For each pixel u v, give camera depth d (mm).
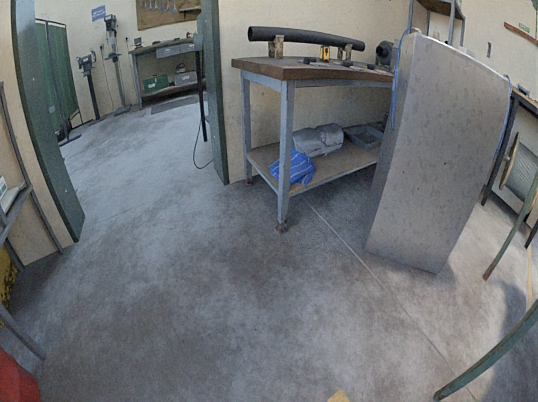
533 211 920
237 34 954
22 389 244
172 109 2821
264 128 1315
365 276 858
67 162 1789
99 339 599
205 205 1213
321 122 1531
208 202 1233
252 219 1130
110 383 493
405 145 660
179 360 607
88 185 1399
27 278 689
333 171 1090
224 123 1161
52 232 796
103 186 1380
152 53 3192
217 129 1184
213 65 982
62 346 522
